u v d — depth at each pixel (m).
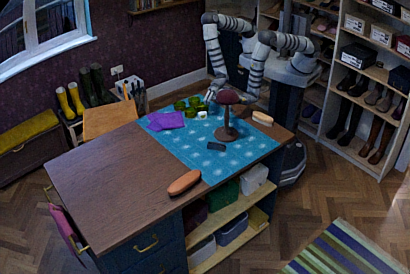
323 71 2.919
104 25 2.850
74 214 1.355
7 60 2.420
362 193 2.662
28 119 2.781
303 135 3.259
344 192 2.675
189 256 1.944
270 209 2.239
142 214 1.366
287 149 2.683
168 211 1.380
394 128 2.605
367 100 2.532
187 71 3.912
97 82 2.998
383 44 2.117
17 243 2.229
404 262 2.106
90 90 2.965
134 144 1.713
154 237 1.420
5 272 1.999
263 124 1.846
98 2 2.648
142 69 3.464
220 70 1.907
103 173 1.549
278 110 2.565
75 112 2.980
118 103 2.381
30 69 2.554
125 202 1.414
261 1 2.871
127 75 3.377
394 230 2.347
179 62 3.752
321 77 2.822
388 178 2.795
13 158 2.526
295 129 2.647
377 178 2.778
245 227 2.246
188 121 1.863
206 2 3.420
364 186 2.724
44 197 2.616
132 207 1.393
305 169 2.888
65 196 1.433
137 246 1.385
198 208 1.753
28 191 2.662
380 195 2.639
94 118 2.239
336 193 2.668
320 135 3.115
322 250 2.247
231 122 1.856
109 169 1.570
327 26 2.575
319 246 2.274
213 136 1.760
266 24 3.101
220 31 3.507
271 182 2.086
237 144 1.710
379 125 2.717
